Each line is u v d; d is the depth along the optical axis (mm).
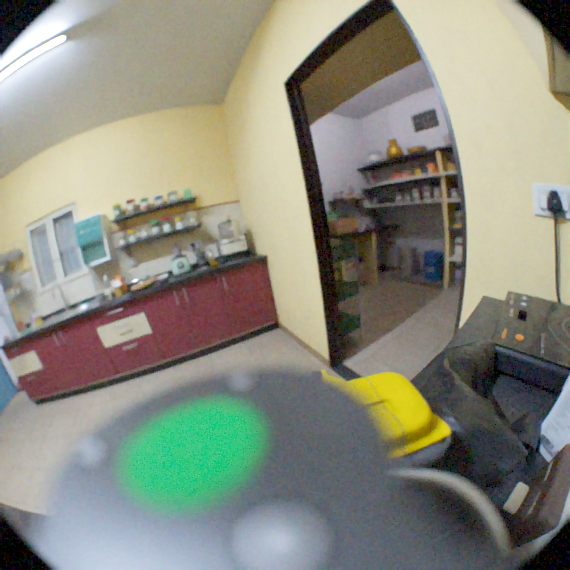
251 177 1871
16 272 1121
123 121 1522
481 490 65
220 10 581
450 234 2201
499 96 208
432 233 2674
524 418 107
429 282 2597
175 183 2037
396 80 1648
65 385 1279
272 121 1233
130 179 1776
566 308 185
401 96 2035
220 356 2006
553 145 141
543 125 139
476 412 106
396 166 2808
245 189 2113
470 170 405
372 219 3512
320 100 1326
